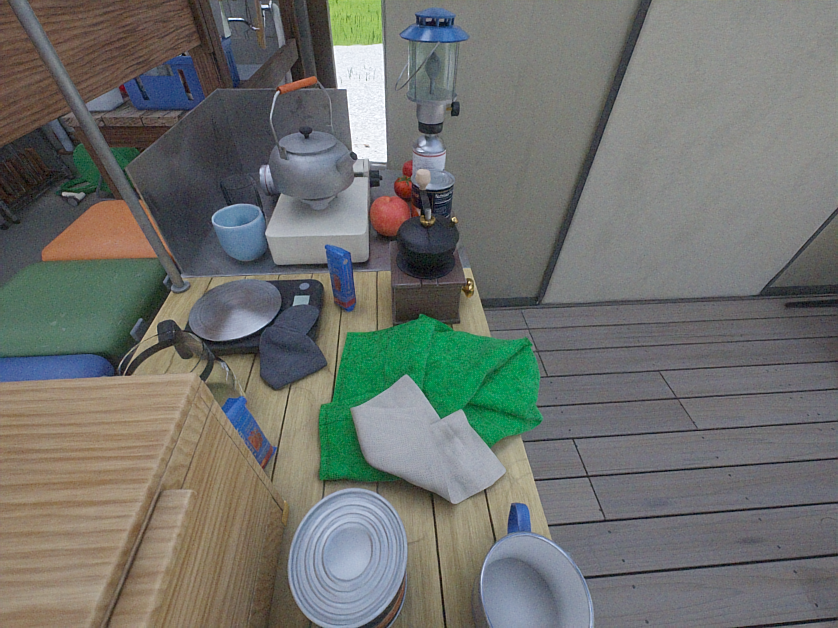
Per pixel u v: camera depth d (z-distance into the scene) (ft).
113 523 0.524
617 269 5.065
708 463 3.847
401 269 1.777
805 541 3.344
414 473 1.239
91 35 1.960
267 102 2.829
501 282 5.155
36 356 2.531
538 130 3.731
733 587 3.091
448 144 3.764
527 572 1.149
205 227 2.473
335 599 0.808
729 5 3.073
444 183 2.283
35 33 1.258
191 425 0.687
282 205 2.345
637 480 3.710
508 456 1.426
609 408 4.297
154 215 1.935
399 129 3.619
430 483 1.232
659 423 4.169
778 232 4.828
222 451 0.806
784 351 4.968
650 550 3.272
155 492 0.582
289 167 1.969
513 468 1.393
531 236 4.645
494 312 5.419
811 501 3.594
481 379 1.526
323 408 1.516
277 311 1.842
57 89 1.741
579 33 3.188
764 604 3.013
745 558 3.241
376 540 0.890
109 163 1.573
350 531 0.903
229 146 2.909
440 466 1.248
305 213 2.278
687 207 4.457
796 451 3.958
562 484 3.669
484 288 5.212
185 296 2.052
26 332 2.626
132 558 0.523
